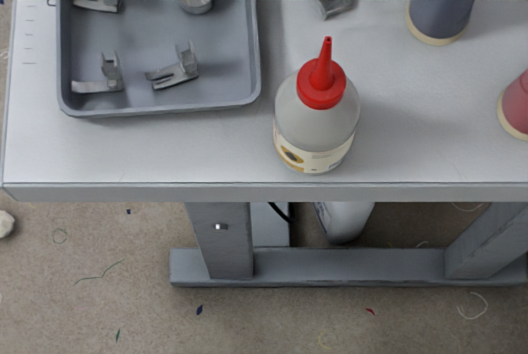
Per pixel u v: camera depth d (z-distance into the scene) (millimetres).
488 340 1289
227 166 576
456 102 588
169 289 1308
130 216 1337
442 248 1274
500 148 579
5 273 1315
